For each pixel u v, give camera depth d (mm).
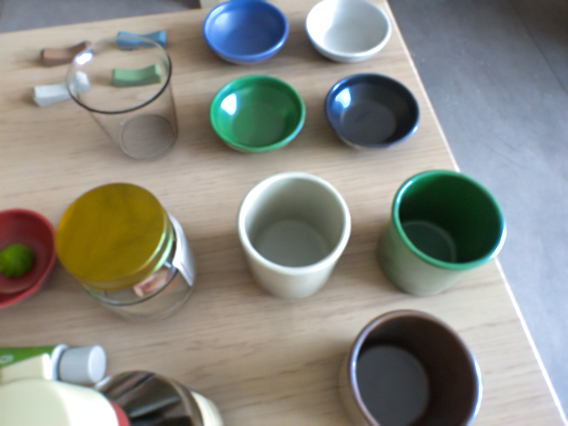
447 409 252
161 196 357
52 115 394
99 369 284
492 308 316
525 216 1329
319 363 299
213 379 294
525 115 1503
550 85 1564
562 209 1340
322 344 304
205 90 408
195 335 307
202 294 320
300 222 336
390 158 374
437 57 1624
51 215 349
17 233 333
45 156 374
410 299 319
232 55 394
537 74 1587
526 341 305
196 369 297
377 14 424
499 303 317
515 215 1330
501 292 321
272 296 320
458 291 321
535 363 299
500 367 298
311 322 311
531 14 1729
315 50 431
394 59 425
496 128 1478
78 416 105
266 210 312
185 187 361
